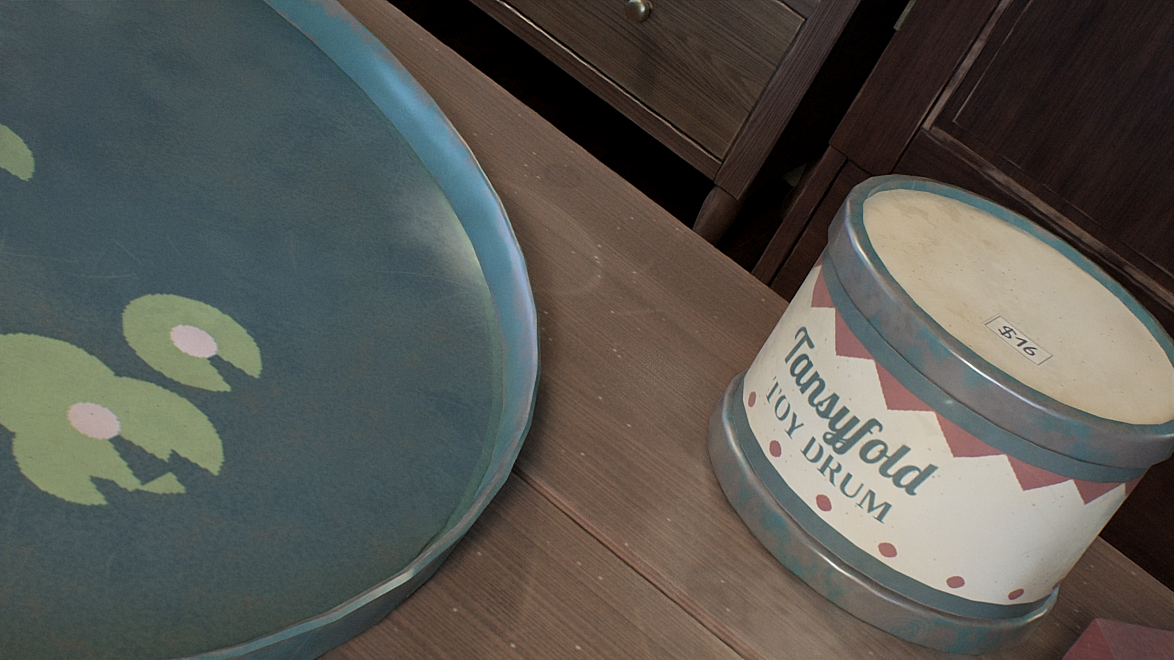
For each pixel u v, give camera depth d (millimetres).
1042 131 1948
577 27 2370
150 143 625
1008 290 620
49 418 504
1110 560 705
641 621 556
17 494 477
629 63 2351
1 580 454
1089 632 565
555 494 586
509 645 523
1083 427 565
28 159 588
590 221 727
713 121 2321
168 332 554
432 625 515
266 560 499
